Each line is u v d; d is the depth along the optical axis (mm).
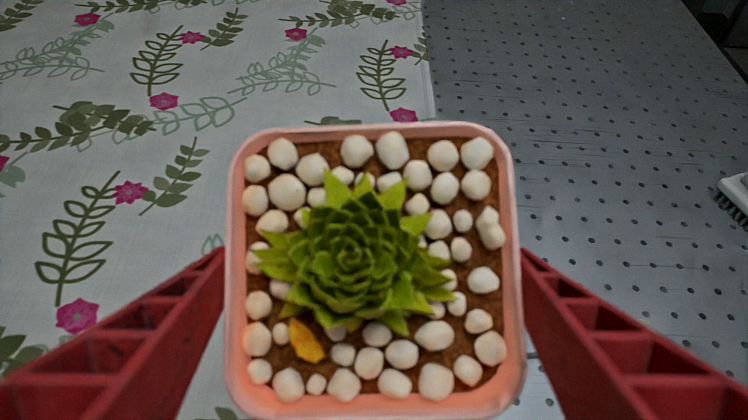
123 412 88
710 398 90
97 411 81
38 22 656
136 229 462
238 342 151
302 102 596
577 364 106
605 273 475
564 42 732
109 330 106
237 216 155
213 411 366
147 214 474
